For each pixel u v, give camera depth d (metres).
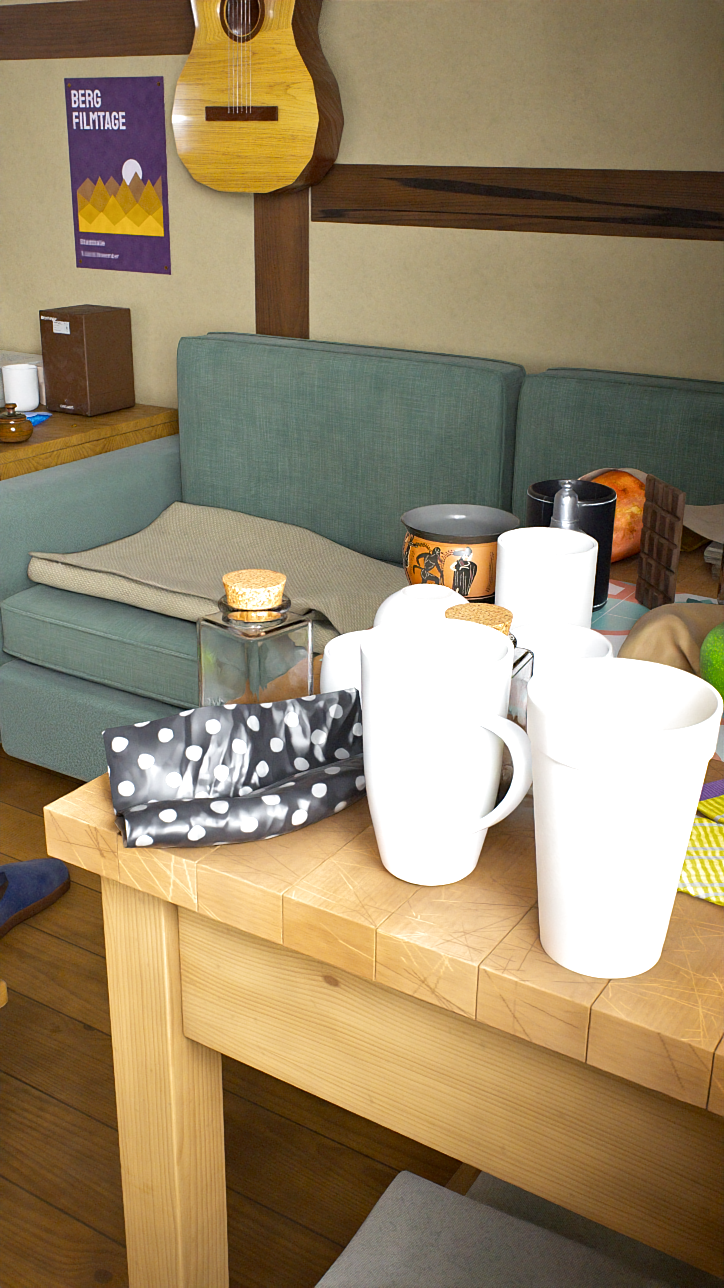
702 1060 0.611
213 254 2.897
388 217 2.636
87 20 2.886
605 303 2.449
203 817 0.761
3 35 3.026
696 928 0.701
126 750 0.826
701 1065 0.612
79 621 2.267
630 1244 1.278
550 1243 1.090
